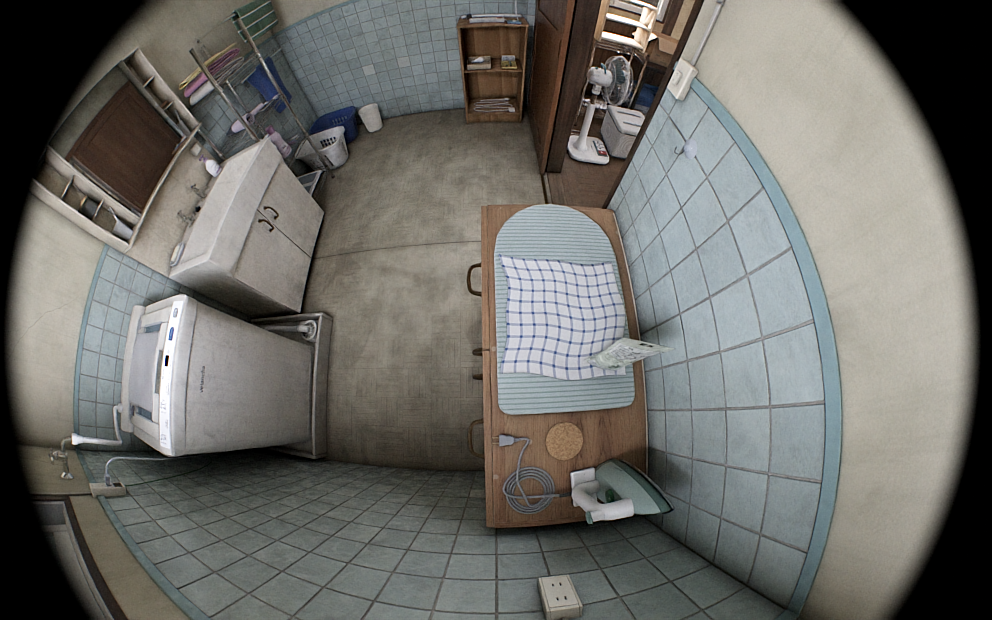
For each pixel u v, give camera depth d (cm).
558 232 74.1
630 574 36.0
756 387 29.7
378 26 101.6
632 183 64.5
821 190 13.2
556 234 74.0
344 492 85.4
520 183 171.9
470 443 70.9
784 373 24.1
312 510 63.6
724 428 36.5
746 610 14.8
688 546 38.8
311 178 159.7
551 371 65.5
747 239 29.5
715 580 25.1
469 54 140.1
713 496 35.9
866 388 10.0
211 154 79.6
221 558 25.2
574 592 31.9
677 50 26.5
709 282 40.9
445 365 145.4
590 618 26.5
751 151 22.6
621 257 75.3
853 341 12.3
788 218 20.0
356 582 34.8
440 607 31.5
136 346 45.5
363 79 148.5
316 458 123.4
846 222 10.8
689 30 20.0
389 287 155.9
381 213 168.6
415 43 124.4
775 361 25.9
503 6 96.7
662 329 59.1
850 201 9.2
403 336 149.2
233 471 76.4
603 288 70.1
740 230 30.6
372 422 139.0
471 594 35.7
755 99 17.1
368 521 64.0
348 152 187.1
